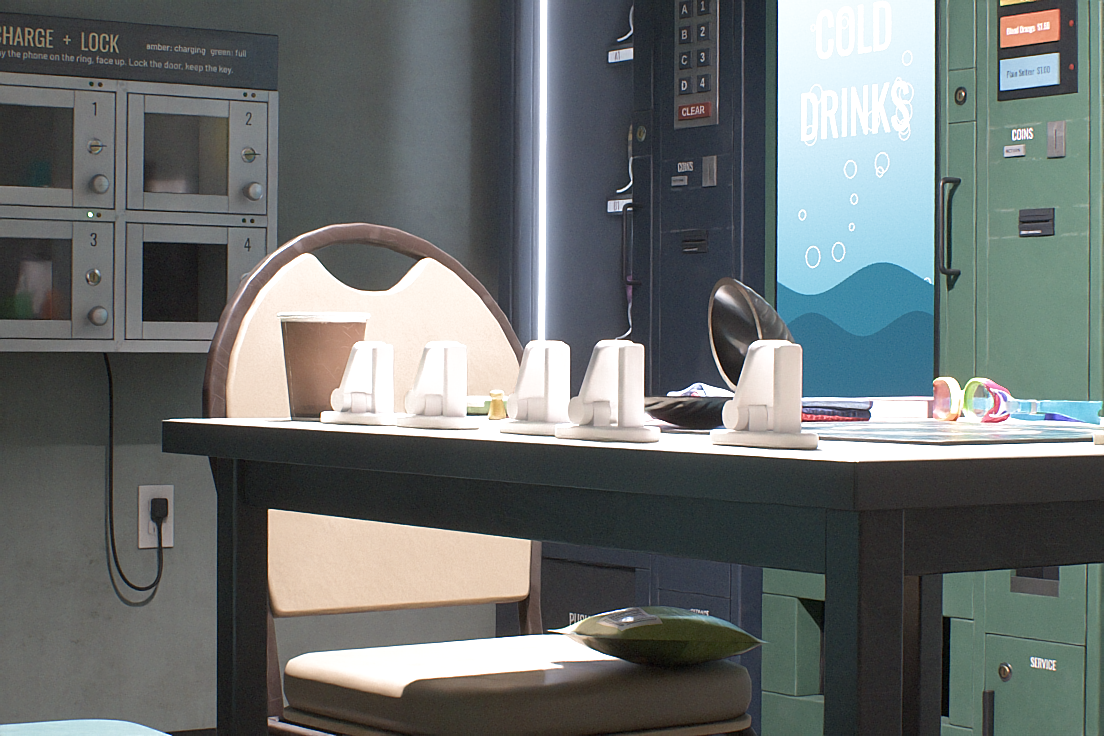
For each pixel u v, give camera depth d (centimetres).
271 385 249.0
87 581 432.3
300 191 456.4
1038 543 148.8
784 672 400.5
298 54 455.9
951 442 156.3
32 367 426.2
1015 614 356.4
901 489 136.2
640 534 158.7
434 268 264.5
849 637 140.1
